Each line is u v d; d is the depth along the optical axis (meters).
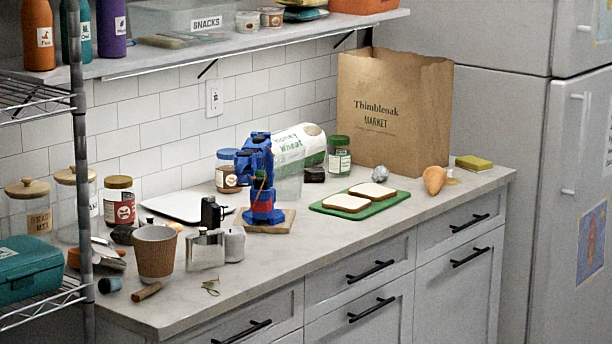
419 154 3.187
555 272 3.394
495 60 3.307
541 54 3.205
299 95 3.401
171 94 2.965
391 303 2.954
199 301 2.336
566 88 3.189
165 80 2.936
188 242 2.469
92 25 2.718
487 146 3.393
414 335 3.070
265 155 2.486
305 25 3.050
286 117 3.372
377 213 2.900
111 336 2.318
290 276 2.516
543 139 3.277
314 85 3.450
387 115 3.212
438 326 3.185
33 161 2.648
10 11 2.524
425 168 3.229
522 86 3.268
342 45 3.522
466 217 3.184
